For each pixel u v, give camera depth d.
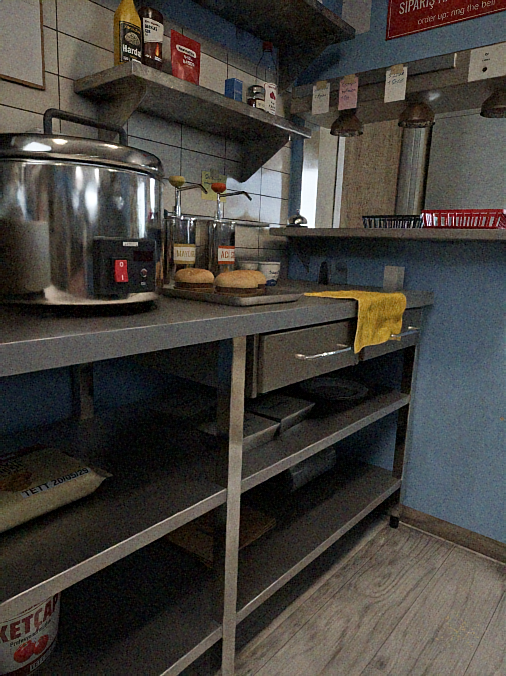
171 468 1.058
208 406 1.333
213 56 1.557
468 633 1.308
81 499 0.916
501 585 1.506
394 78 1.535
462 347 1.620
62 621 1.034
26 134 0.703
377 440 1.865
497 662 1.219
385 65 1.672
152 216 0.834
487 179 2.741
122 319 0.780
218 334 0.848
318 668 1.179
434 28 1.556
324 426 1.350
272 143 1.637
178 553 1.277
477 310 1.575
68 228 0.732
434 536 1.753
